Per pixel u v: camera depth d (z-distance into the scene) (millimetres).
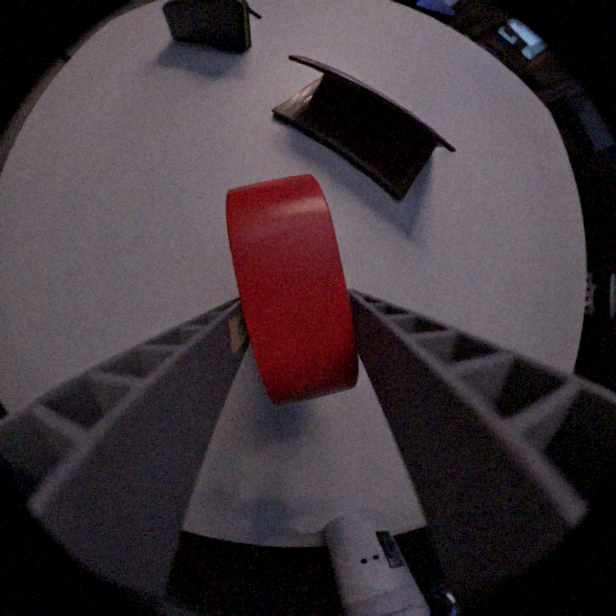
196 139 163
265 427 191
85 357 162
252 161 172
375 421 204
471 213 202
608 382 664
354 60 171
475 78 194
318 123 169
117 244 161
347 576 114
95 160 145
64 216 145
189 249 172
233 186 172
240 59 156
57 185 136
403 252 194
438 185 194
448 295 204
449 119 192
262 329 75
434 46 180
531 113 219
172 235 169
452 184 197
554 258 234
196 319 64
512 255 215
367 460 208
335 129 173
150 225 165
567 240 243
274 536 207
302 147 176
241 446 190
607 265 733
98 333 164
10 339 131
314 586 401
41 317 147
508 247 213
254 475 194
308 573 481
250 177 174
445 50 183
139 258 166
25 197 120
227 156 169
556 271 237
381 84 178
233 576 397
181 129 159
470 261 205
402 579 90
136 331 170
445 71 186
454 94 190
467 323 210
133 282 167
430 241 197
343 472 206
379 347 55
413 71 181
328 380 83
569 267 247
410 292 198
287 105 165
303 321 76
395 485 218
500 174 206
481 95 197
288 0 141
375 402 202
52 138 117
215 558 475
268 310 75
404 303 198
